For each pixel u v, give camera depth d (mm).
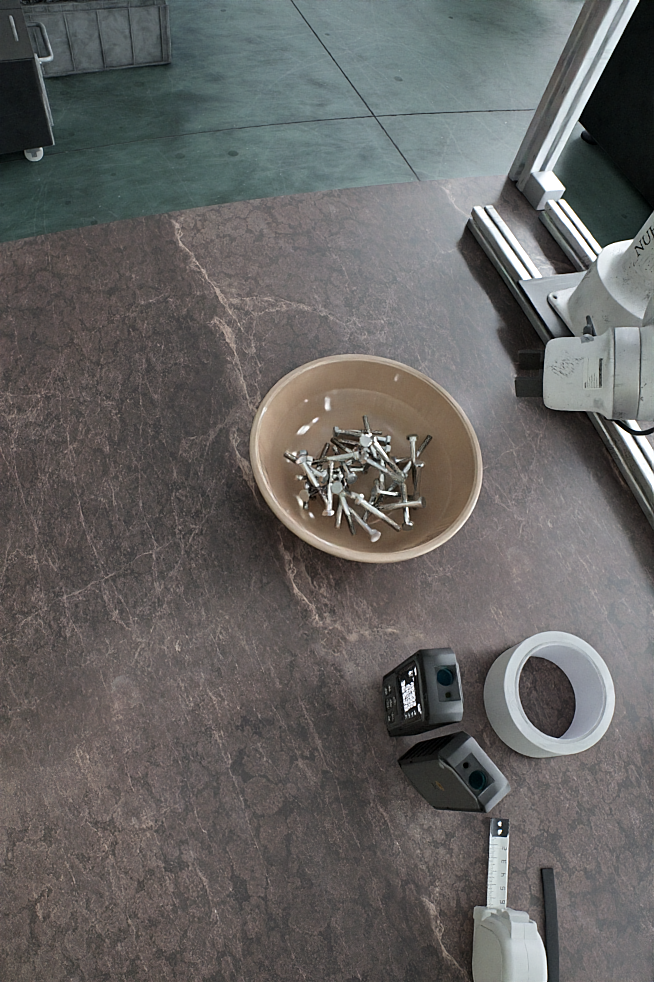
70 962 393
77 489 546
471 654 536
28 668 475
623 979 438
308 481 543
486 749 503
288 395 553
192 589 524
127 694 479
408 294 708
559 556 591
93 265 660
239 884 433
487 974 395
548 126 742
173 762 463
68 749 454
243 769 469
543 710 524
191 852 437
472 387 663
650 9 1844
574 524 609
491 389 666
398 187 794
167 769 460
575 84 687
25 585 503
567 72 695
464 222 783
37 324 616
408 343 675
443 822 473
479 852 466
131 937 406
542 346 706
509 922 397
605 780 504
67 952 396
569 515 613
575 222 776
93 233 681
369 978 417
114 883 420
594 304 629
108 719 469
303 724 491
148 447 575
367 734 495
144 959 401
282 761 476
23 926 398
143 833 438
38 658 480
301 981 410
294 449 575
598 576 588
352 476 545
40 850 421
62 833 428
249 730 482
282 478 555
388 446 580
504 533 592
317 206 753
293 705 496
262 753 476
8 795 433
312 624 527
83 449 564
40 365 595
